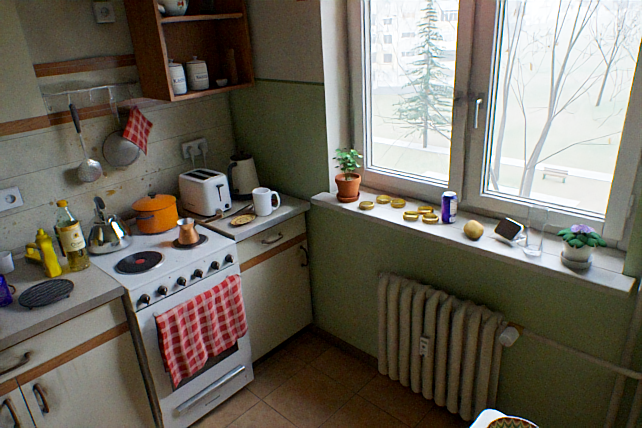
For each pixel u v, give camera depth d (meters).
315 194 2.366
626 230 1.584
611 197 1.561
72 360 1.707
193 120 2.459
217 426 2.184
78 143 2.069
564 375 1.739
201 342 1.968
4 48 1.543
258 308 2.357
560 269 1.527
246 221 2.191
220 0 2.322
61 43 1.935
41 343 1.611
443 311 1.817
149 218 2.101
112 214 2.059
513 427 1.140
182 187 2.304
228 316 2.041
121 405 1.905
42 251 1.768
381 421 2.156
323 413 2.218
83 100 2.042
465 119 1.833
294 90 2.225
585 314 1.607
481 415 1.232
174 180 2.461
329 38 2.035
